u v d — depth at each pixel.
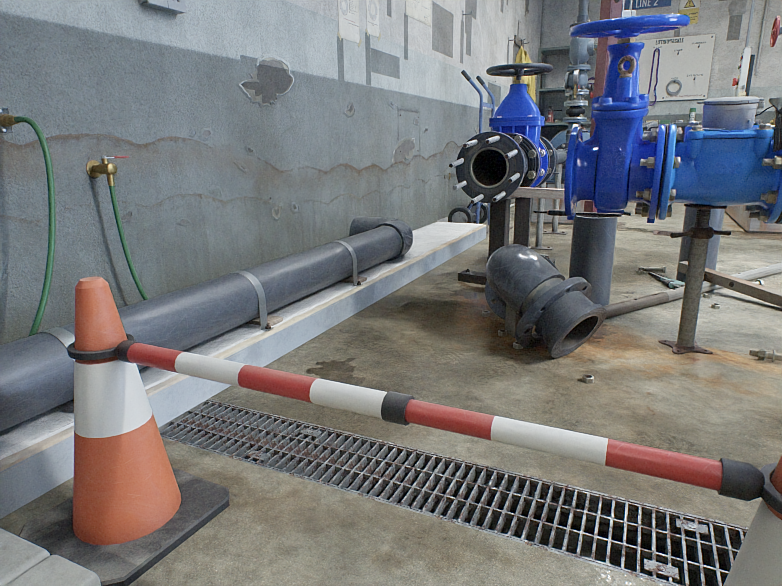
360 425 1.293
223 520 0.969
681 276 2.569
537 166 2.424
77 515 0.902
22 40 1.288
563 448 0.565
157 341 1.314
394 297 2.383
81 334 0.849
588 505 1.029
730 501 0.998
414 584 0.821
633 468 0.539
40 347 1.093
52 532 0.919
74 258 1.462
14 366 1.034
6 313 1.318
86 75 1.440
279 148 2.221
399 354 1.729
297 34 2.253
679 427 1.261
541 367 1.611
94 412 0.861
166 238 1.739
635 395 1.423
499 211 2.441
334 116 2.578
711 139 1.480
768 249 3.305
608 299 2.101
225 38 1.884
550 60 6.746
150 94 1.629
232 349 1.530
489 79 4.882
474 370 1.598
